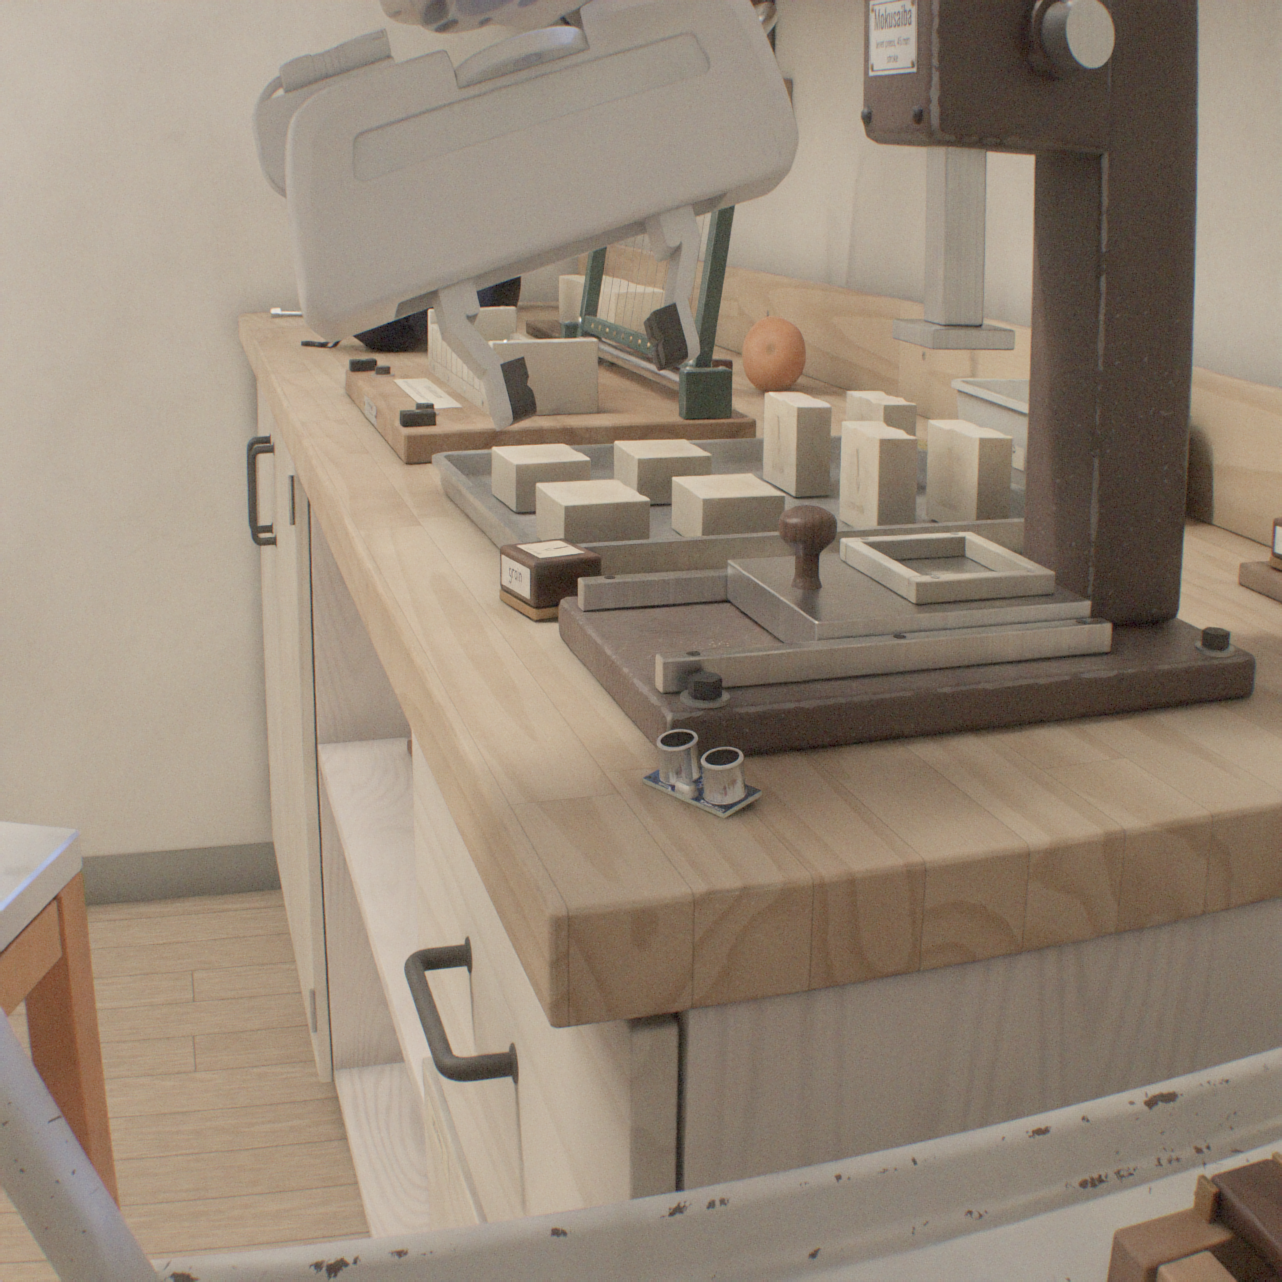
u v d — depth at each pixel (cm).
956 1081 57.4
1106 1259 47.2
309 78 57.7
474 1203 88.3
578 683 72.9
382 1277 43.9
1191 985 60.2
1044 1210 50.0
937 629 69.4
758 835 56.6
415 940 145.0
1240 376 108.9
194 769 274.7
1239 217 107.3
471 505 103.8
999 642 69.1
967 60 66.6
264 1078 222.1
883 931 54.5
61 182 248.8
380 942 144.4
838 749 65.0
